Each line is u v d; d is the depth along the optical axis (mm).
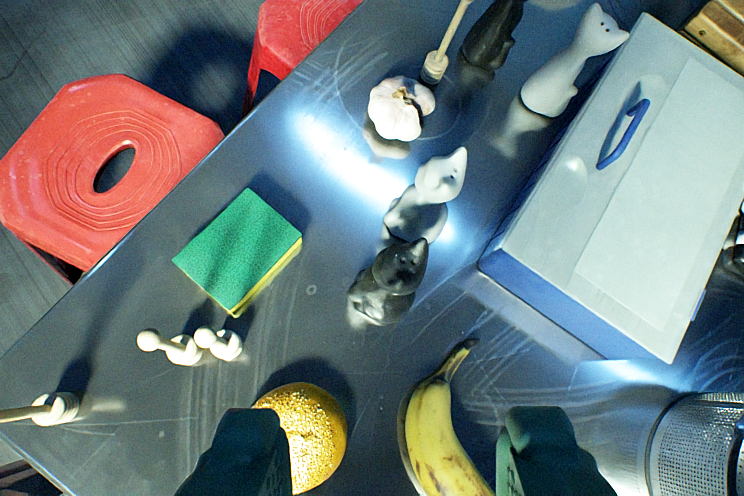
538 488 108
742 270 463
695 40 522
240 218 381
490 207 441
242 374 373
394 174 437
